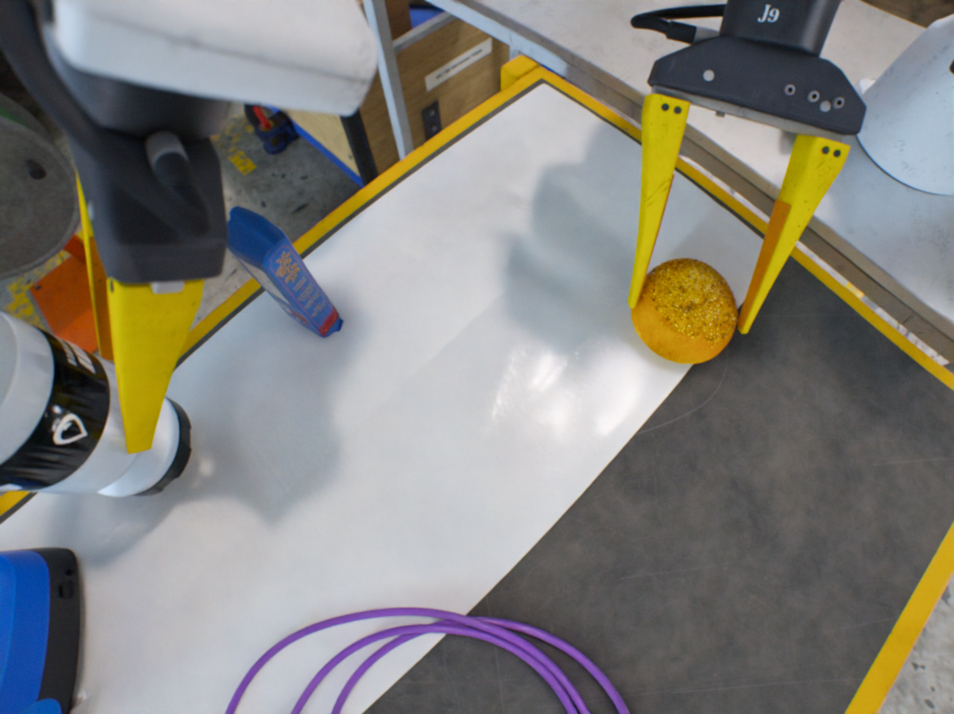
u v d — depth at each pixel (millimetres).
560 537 287
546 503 294
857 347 325
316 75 100
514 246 359
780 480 293
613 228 363
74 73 121
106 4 69
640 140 399
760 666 253
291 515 293
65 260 1415
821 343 327
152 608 272
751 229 364
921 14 1429
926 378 315
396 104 888
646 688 253
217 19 79
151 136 134
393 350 332
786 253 276
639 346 329
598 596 274
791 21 210
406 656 263
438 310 341
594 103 416
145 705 251
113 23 71
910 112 391
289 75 96
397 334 335
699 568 277
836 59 488
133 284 144
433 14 1354
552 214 369
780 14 210
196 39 79
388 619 270
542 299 343
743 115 252
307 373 328
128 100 127
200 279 152
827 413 308
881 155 422
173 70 81
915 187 416
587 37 498
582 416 313
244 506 295
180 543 286
